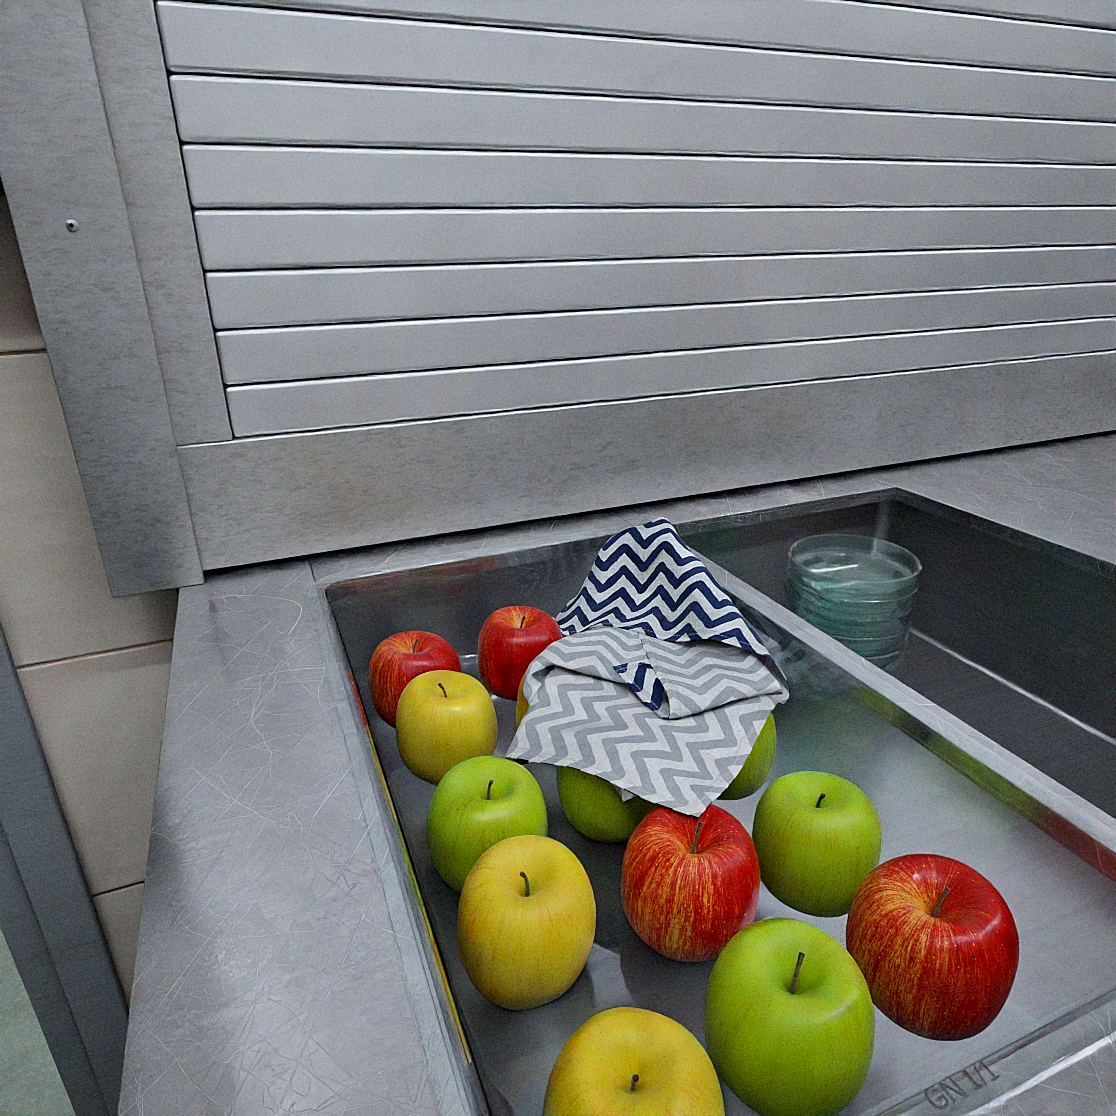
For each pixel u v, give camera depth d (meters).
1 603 0.640
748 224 0.740
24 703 0.666
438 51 0.589
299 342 0.624
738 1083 0.325
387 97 0.587
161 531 0.616
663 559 0.633
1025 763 0.407
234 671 0.510
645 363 0.750
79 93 0.503
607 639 0.578
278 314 0.611
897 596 0.899
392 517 0.701
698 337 0.763
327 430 0.655
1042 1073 0.257
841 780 0.443
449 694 0.549
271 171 0.575
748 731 0.491
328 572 0.661
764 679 0.519
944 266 0.849
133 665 0.700
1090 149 0.871
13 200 0.509
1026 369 0.948
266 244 0.590
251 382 0.623
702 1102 0.281
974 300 0.883
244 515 0.650
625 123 0.662
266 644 0.544
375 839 0.364
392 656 0.582
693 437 0.796
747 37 0.677
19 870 0.714
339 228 0.606
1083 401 1.009
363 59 0.572
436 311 0.657
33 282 0.528
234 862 0.352
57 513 0.633
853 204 0.779
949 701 0.749
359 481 0.678
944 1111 0.247
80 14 0.489
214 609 0.598
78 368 0.556
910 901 0.364
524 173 0.645
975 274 0.870
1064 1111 0.246
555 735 0.484
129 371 0.569
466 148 0.624
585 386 0.734
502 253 0.661
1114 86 0.852
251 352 0.613
